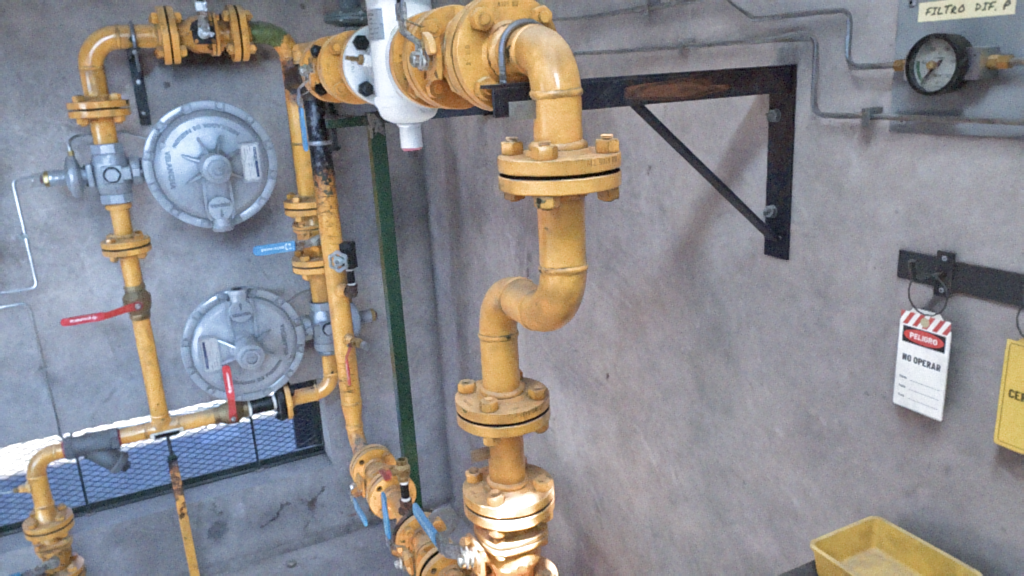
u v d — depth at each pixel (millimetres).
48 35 2140
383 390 2829
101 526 2498
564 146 920
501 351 1200
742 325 1363
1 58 2105
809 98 1146
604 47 1596
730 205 1338
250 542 2732
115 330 2383
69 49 2169
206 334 2256
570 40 1708
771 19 1157
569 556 2171
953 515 1049
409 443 2227
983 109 916
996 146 912
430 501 3023
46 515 2219
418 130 1420
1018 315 887
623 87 1036
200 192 2160
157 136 2100
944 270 990
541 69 909
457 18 1012
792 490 1321
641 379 1685
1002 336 945
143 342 2235
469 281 2495
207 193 2164
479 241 2365
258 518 2725
